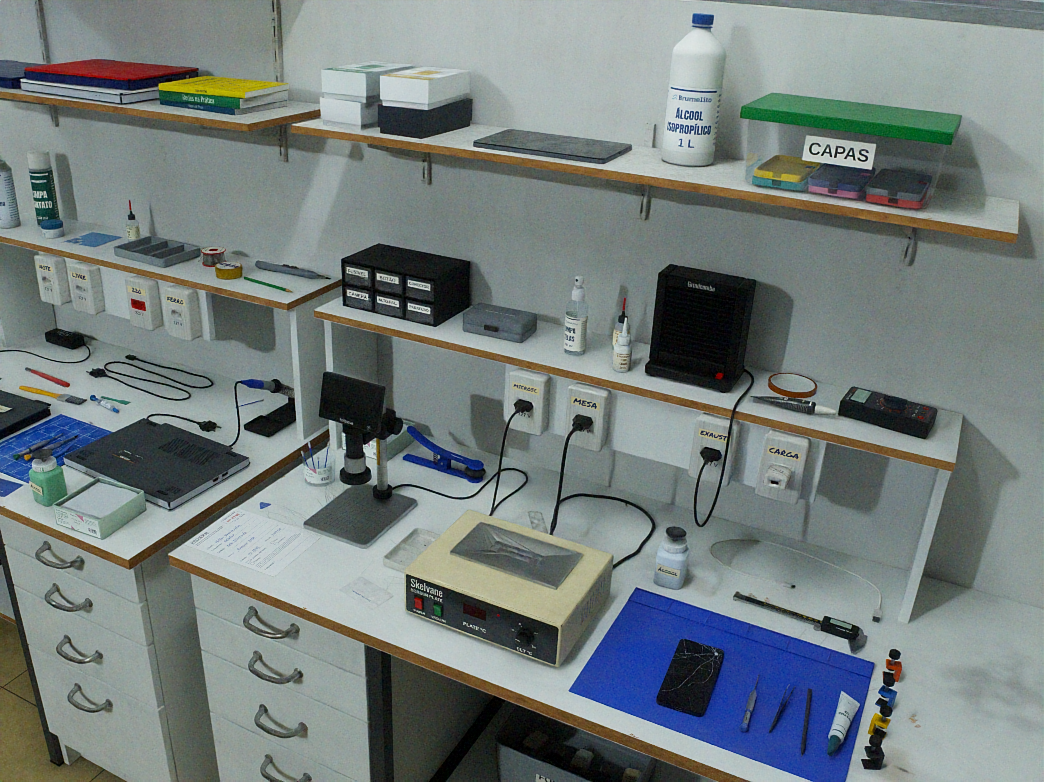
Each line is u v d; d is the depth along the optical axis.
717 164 1.595
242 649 1.793
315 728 1.782
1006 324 1.554
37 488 1.852
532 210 1.874
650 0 1.622
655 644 1.574
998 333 1.565
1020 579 1.701
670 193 1.734
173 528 1.820
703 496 1.938
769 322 1.740
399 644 1.551
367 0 1.865
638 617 1.637
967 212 1.375
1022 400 1.587
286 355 2.321
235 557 1.744
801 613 1.666
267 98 1.895
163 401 2.306
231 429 2.192
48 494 1.854
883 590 1.736
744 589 1.724
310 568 1.726
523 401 1.780
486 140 1.647
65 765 2.251
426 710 1.923
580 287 1.752
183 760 2.034
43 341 2.605
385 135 1.700
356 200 2.056
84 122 2.343
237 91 1.825
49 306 2.651
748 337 1.769
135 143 2.290
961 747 1.388
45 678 2.099
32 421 2.167
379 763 1.739
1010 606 1.704
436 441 2.183
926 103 1.487
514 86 1.794
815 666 1.539
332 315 1.943
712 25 1.591
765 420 1.598
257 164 2.143
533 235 1.894
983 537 1.704
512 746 2.082
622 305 1.862
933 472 1.703
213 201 2.244
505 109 1.820
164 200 2.316
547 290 1.925
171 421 2.214
